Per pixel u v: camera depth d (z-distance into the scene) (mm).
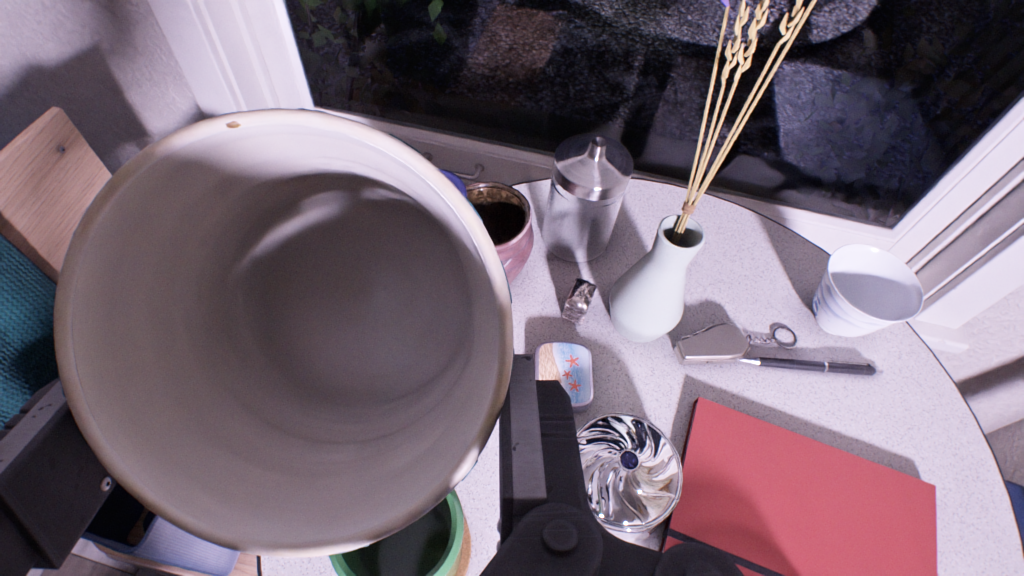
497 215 548
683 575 70
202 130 89
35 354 598
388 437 135
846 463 459
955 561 431
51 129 569
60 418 93
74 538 96
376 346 181
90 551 1063
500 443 101
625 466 404
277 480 115
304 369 170
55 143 578
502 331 95
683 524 428
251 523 101
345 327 180
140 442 101
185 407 115
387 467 117
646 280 466
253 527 101
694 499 438
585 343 526
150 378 109
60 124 576
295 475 118
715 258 589
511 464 86
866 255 519
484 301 107
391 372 178
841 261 524
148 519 691
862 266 528
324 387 169
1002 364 869
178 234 112
